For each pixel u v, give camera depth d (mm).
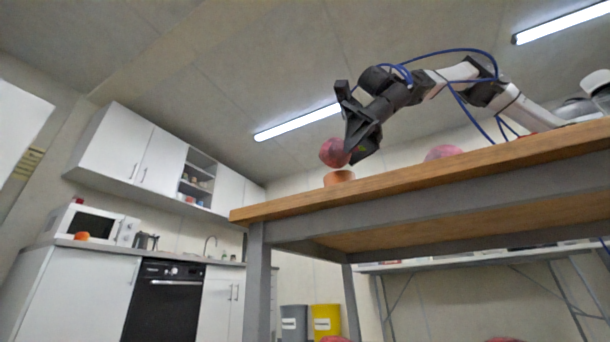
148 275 1598
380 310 1874
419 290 2244
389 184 327
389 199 352
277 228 427
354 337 769
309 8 1528
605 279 1691
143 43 1681
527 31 1686
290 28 1642
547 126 533
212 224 3059
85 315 1249
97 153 1737
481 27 1680
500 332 1849
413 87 473
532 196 270
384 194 350
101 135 1795
